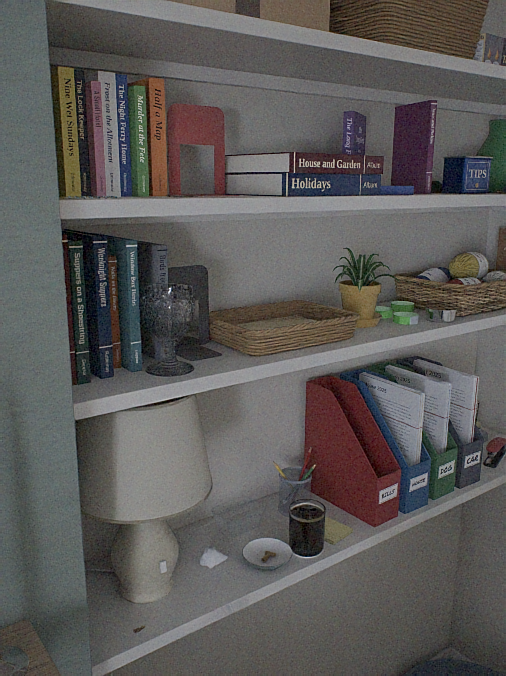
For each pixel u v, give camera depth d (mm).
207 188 1351
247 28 993
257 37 1016
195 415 1150
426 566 2165
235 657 1689
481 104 1816
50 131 796
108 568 1326
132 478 1073
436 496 1621
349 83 1481
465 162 1526
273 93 1404
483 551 2179
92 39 1035
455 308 1513
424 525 2108
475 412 1697
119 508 1079
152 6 894
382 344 1338
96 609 1199
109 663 1076
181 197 1042
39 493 884
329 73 1347
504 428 2044
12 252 798
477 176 1557
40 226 812
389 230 1719
